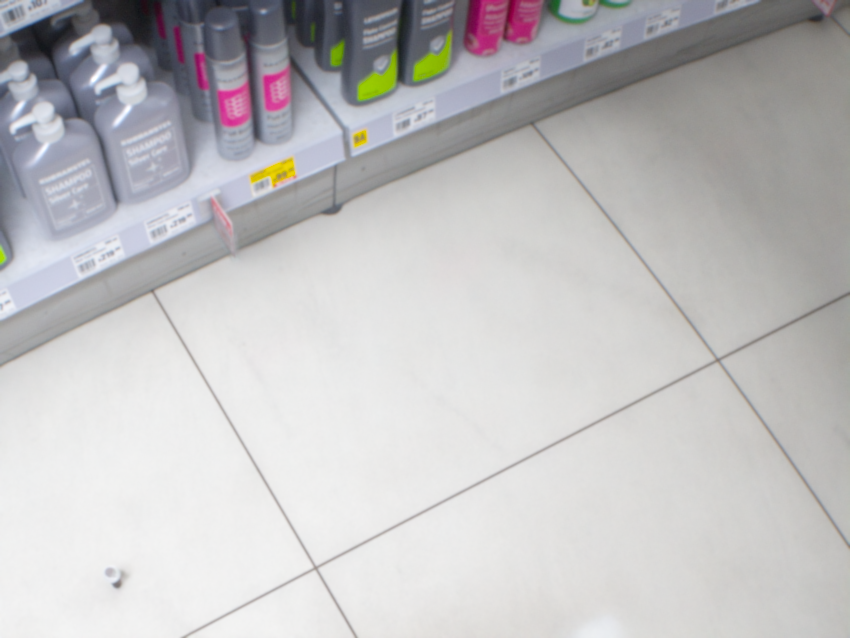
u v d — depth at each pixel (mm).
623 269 1397
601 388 1348
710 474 1312
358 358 1367
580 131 1464
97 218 1200
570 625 1264
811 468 1311
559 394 1347
